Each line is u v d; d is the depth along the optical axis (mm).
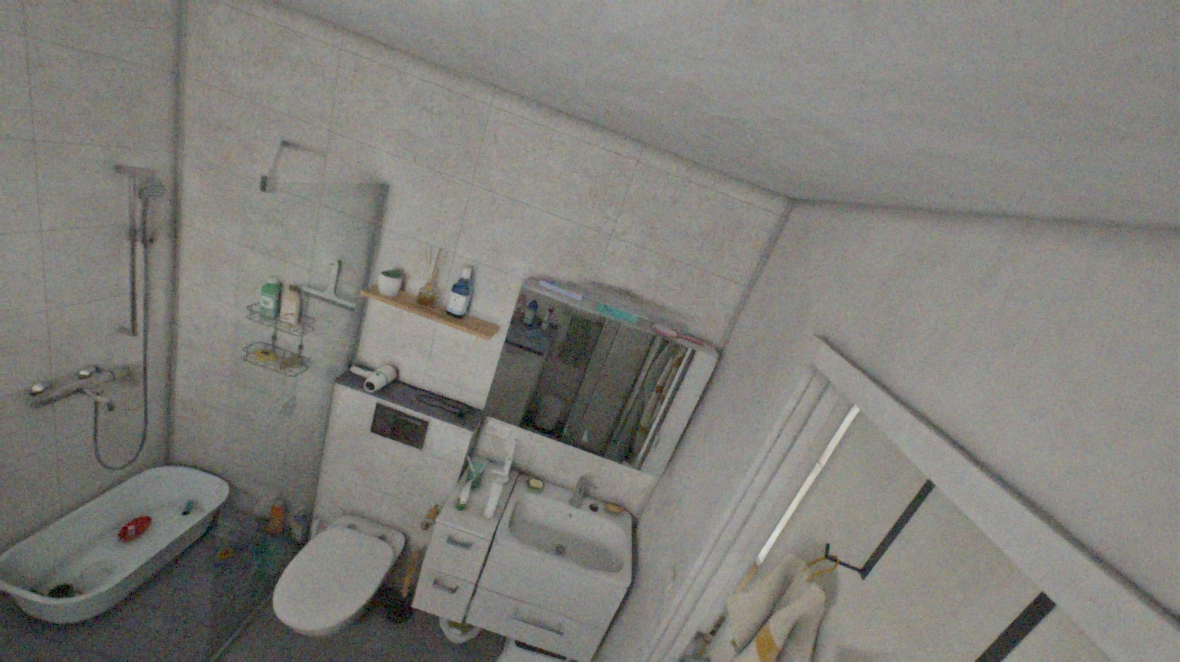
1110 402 509
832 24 339
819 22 343
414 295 1942
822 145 715
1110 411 506
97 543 2030
